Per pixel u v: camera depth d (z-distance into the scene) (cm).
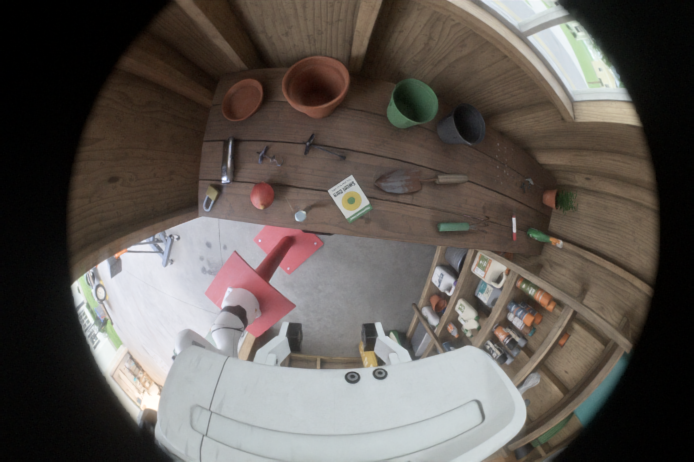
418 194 55.1
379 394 6.2
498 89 36.8
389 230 56.7
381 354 10.9
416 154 51.6
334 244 147.1
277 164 44.7
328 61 29.6
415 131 49.6
